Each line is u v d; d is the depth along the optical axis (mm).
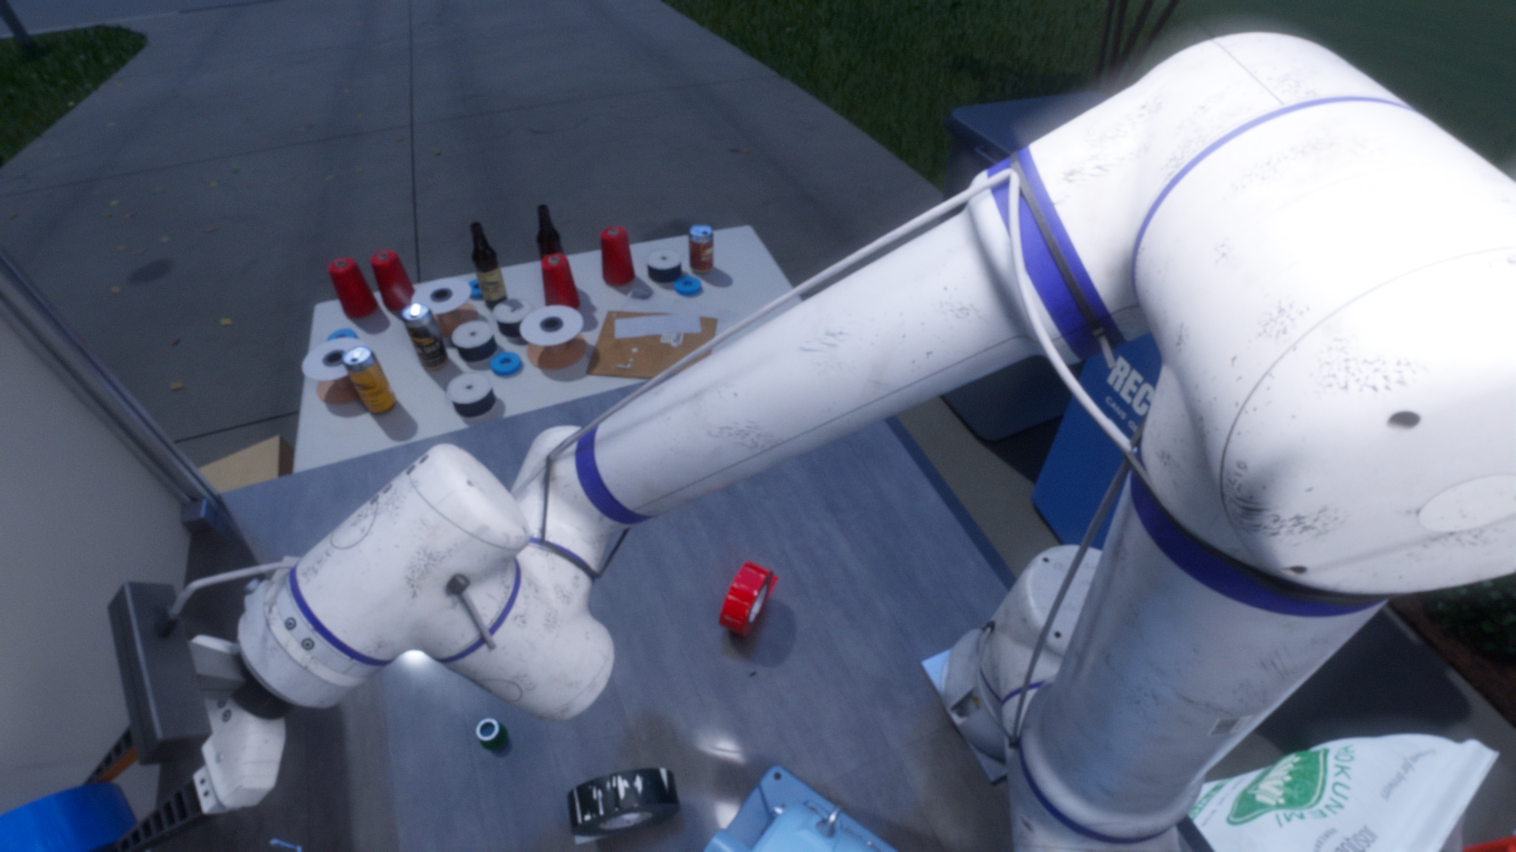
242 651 426
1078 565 391
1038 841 605
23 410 756
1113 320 343
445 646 469
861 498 1174
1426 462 177
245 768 416
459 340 1520
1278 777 1160
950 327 384
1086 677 435
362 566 426
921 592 1053
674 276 1768
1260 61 275
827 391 433
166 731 349
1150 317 292
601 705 914
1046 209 332
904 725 910
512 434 1241
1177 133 283
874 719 915
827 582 1060
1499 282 162
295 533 1073
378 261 1572
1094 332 347
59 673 701
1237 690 330
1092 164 320
